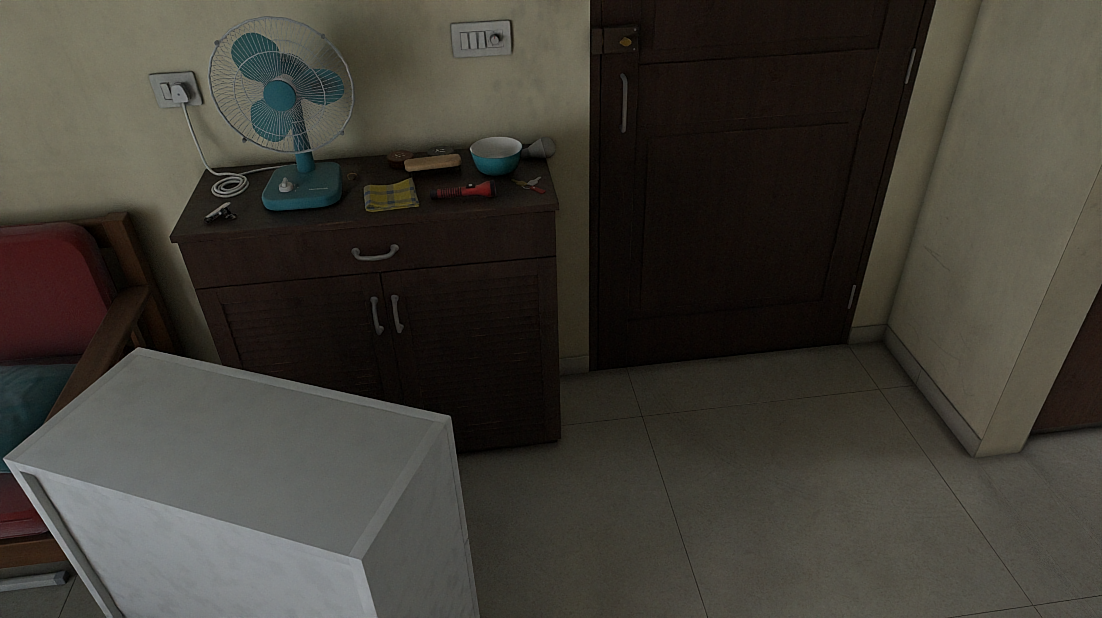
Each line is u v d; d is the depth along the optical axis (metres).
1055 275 1.979
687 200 2.396
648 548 2.139
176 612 1.639
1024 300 2.094
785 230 2.515
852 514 2.218
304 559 1.325
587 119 2.188
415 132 2.141
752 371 2.735
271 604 1.470
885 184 2.460
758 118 2.272
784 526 2.189
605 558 2.115
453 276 1.993
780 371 2.731
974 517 2.200
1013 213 2.103
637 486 2.319
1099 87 1.779
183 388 1.577
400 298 2.010
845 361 2.768
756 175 2.378
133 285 2.205
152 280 2.241
